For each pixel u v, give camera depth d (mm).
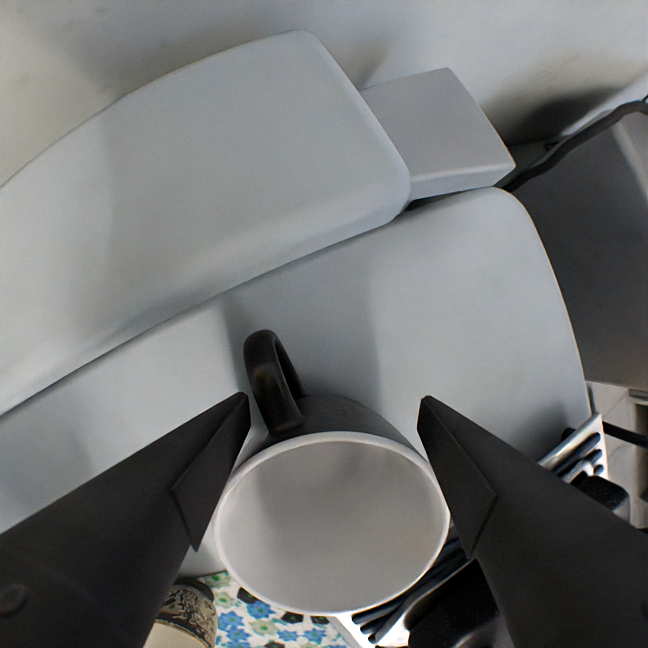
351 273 174
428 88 119
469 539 52
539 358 182
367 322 174
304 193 78
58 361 77
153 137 75
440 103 119
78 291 72
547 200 291
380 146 80
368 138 79
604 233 231
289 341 171
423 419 99
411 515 110
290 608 81
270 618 163
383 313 175
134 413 163
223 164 76
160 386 165
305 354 171
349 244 175
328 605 85
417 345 176
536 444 181
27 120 77
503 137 340
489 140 120
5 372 70
